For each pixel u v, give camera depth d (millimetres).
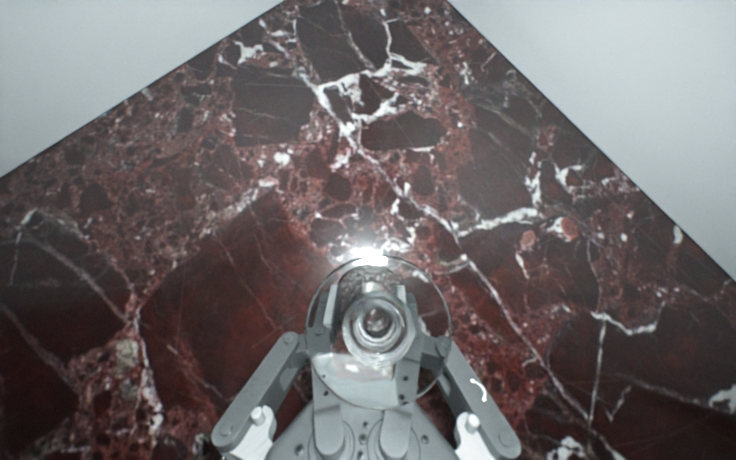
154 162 297
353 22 336
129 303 270
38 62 239
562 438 254
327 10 338
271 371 134
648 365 267
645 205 298
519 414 257
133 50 278
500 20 306
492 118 314
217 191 293
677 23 202
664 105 238
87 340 263
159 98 312
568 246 288
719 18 186
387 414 109
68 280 273
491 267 282
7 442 246
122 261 277
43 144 293
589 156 307
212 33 315
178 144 302
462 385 126
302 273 278
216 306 270
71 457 244
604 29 238
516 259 284
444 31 335
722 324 275
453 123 312
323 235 285
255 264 279
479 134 310
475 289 278
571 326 272
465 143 308
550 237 289
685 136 240
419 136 308
